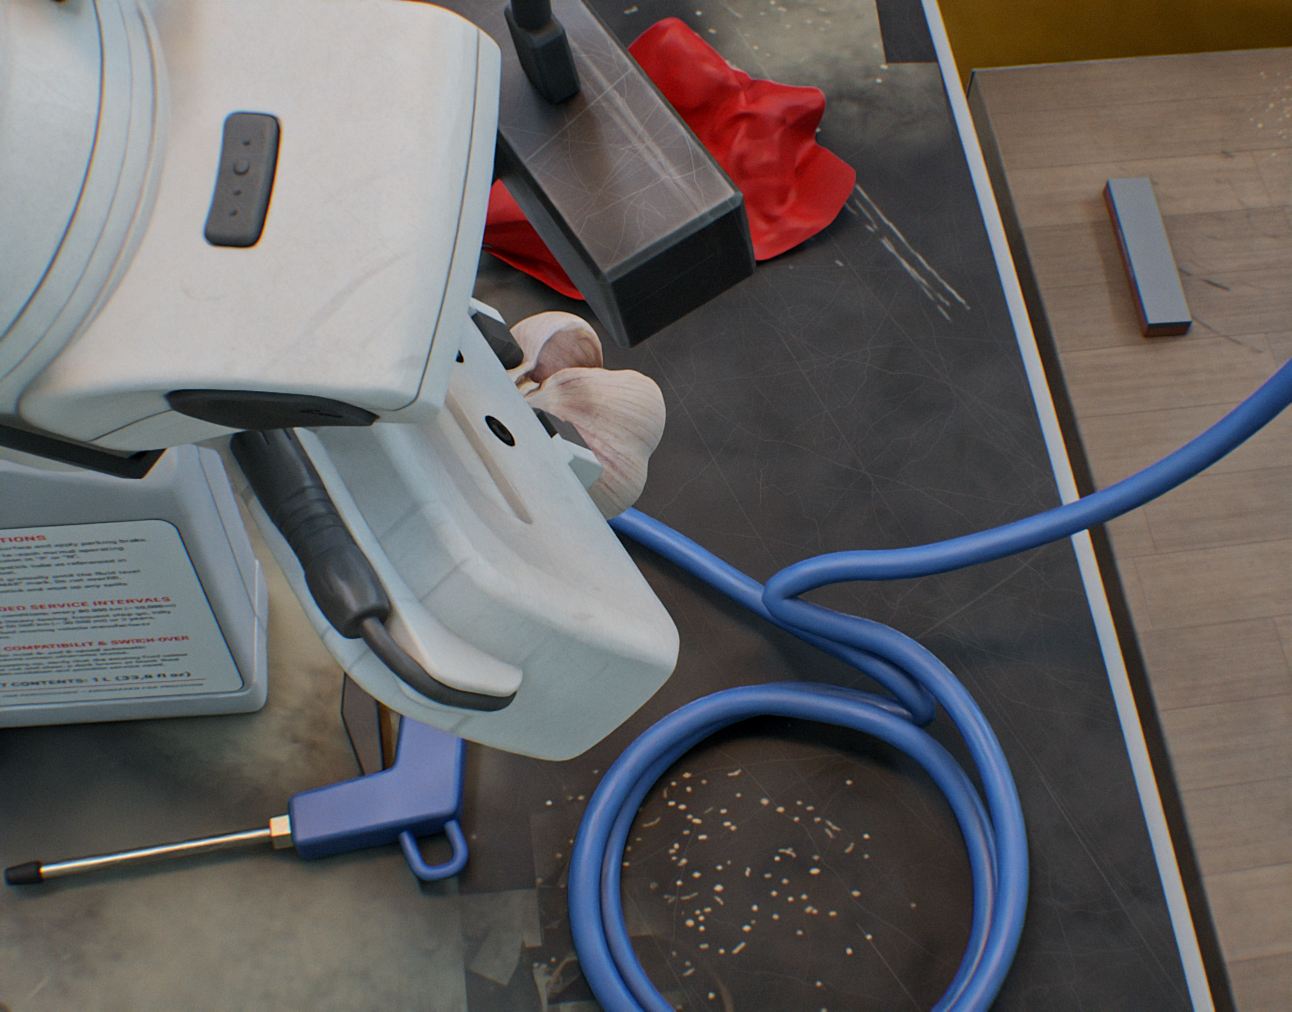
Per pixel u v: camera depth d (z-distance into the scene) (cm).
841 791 75.1
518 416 39.3
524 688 34.5
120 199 28.4
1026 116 109.0
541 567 34.0
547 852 73.6
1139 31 121.3
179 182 28.9
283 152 28.6
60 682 71.9
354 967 71.0
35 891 72.2
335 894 72.5
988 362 85.7
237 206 28.5
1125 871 73.5
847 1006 70.7
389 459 33.2
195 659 71.1
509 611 32.8
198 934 71.5
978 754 72.4
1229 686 90.8
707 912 72.5
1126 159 107.5
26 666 70.4
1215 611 92.9
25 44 27.0
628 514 79.3
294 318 28.2
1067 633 78.8
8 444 29.7
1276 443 98.0
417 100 28.4
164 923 71.7
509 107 34.3
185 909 72.0
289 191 28.5
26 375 29.0
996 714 76.9
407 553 32.6
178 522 62.2
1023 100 109.6
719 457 82.8
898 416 84.1
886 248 88.8
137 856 71.7
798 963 71.5
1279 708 90.3
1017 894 69.9
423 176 28.2
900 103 93.4
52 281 28.0
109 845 73.2
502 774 75.2
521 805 74.5
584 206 33.0
